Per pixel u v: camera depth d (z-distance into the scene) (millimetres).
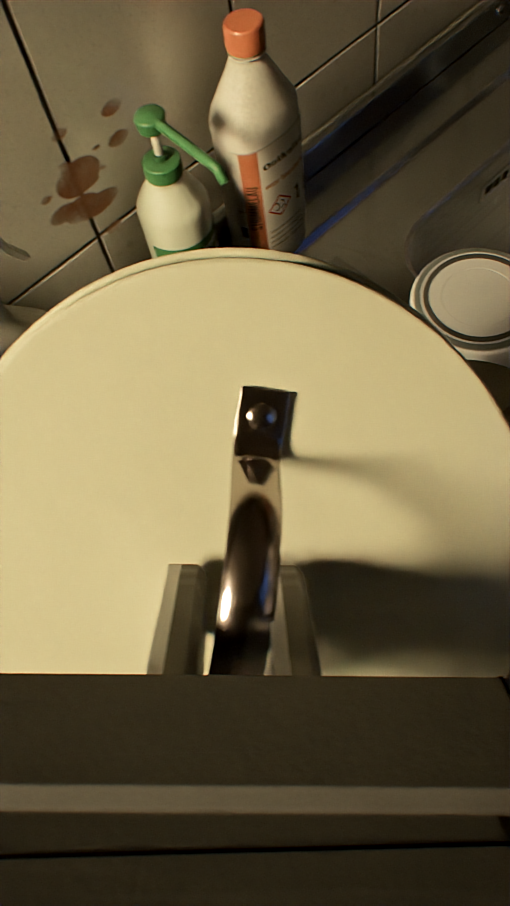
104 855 93
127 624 191
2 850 93
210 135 764
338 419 184
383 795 99
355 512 188
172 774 101
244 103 669
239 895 88
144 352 180
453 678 120
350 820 98
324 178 901
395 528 189
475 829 97
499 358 612
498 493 190
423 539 190
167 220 687
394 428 185
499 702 115
